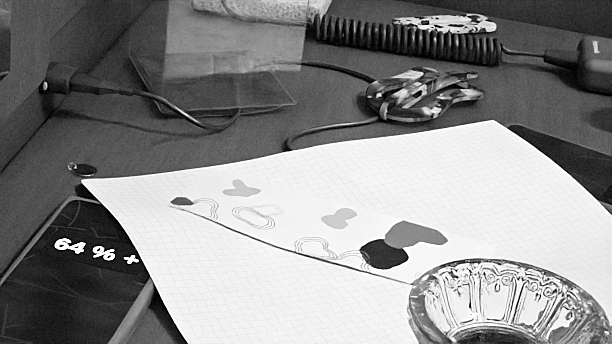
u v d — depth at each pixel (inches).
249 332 24.25
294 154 30.68
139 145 30.65
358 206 29.03
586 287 26.83
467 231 28.59
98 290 24.36
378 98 33.57
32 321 23.21
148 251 25.63
